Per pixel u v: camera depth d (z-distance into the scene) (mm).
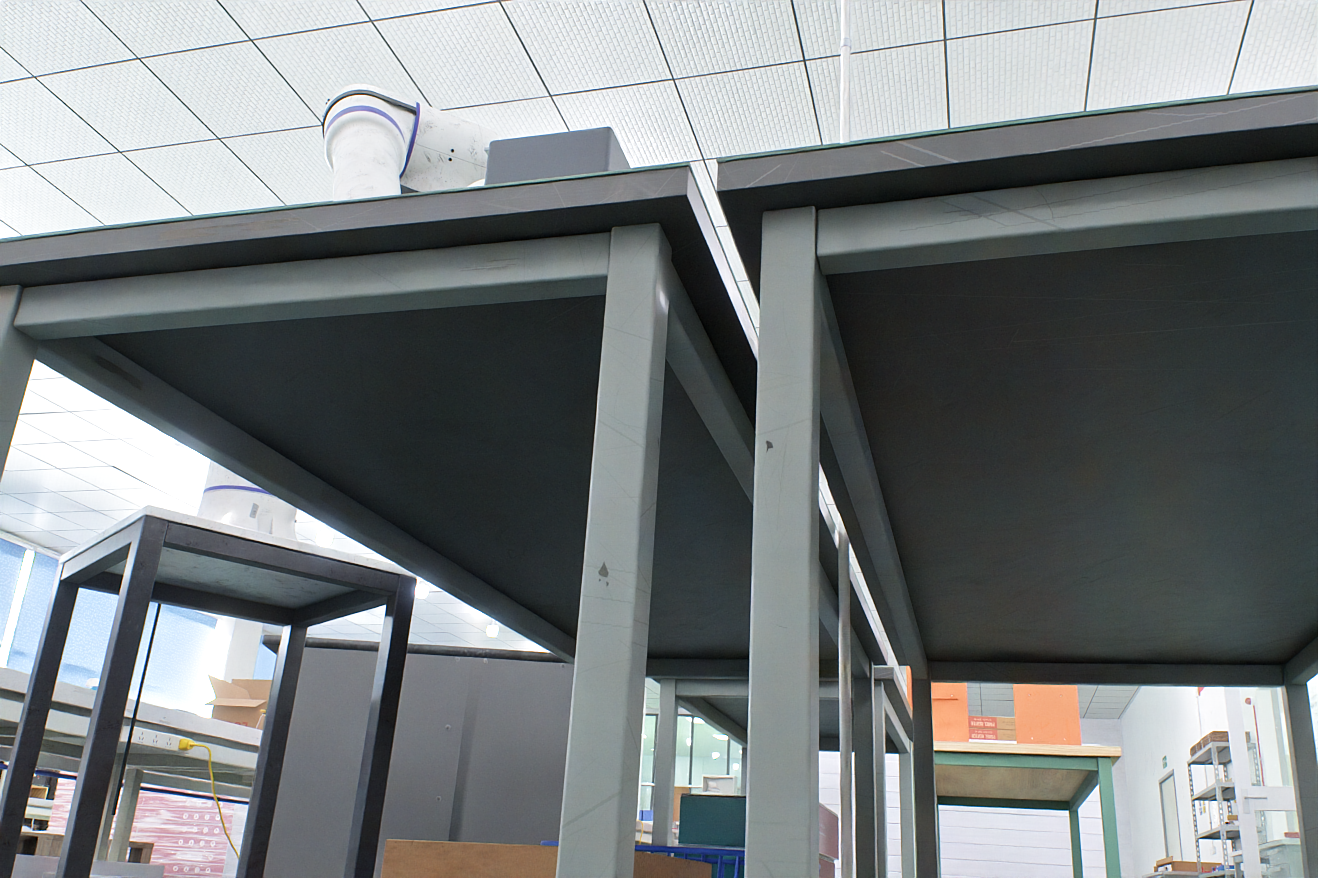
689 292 957
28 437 9993
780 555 735
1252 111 730
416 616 16093
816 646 734
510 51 5003
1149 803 17646
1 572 12864
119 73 5300
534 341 1061
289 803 2836
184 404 1226
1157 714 16392
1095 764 3579
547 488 1460
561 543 1697
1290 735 2140
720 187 818
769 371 786
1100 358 1033
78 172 6085
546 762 2921
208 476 1957
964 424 1190
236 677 16434
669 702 2719
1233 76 4911
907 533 1553
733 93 5174
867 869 2238
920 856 2222
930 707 2316
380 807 1794
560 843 706
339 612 2061
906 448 1261
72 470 10778
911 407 1156
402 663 1875
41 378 8743
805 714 694
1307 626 1903
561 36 4898
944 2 4602
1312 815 2074
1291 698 2152
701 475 1381
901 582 1676
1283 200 738
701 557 1727
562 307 995
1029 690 3758
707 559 1736
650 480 800
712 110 5292
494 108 5375
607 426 804
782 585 727
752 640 720
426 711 2941
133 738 3302
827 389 1029
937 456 1279
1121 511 1418
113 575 1995
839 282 928
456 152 1919
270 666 17613
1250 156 751
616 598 754
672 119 5369
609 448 797
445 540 1714
